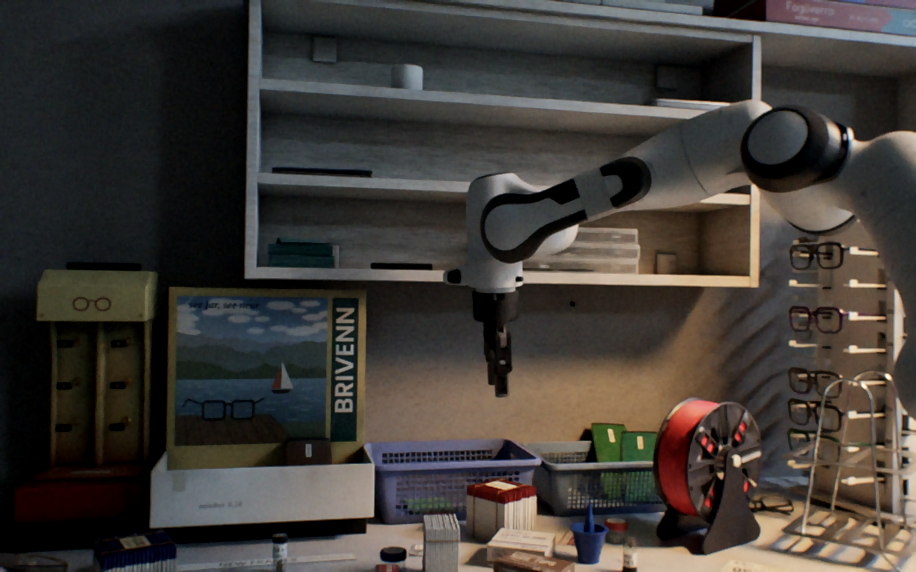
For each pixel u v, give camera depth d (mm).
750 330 1771
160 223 1493
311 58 1552
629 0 1514
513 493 1286
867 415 1428
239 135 1526
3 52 1435
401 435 1593
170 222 1497
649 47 1596
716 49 1603
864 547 1200
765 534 1358
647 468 1463
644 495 1537
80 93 1463
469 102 1427
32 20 1446
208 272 1512
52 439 1342
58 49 1455
